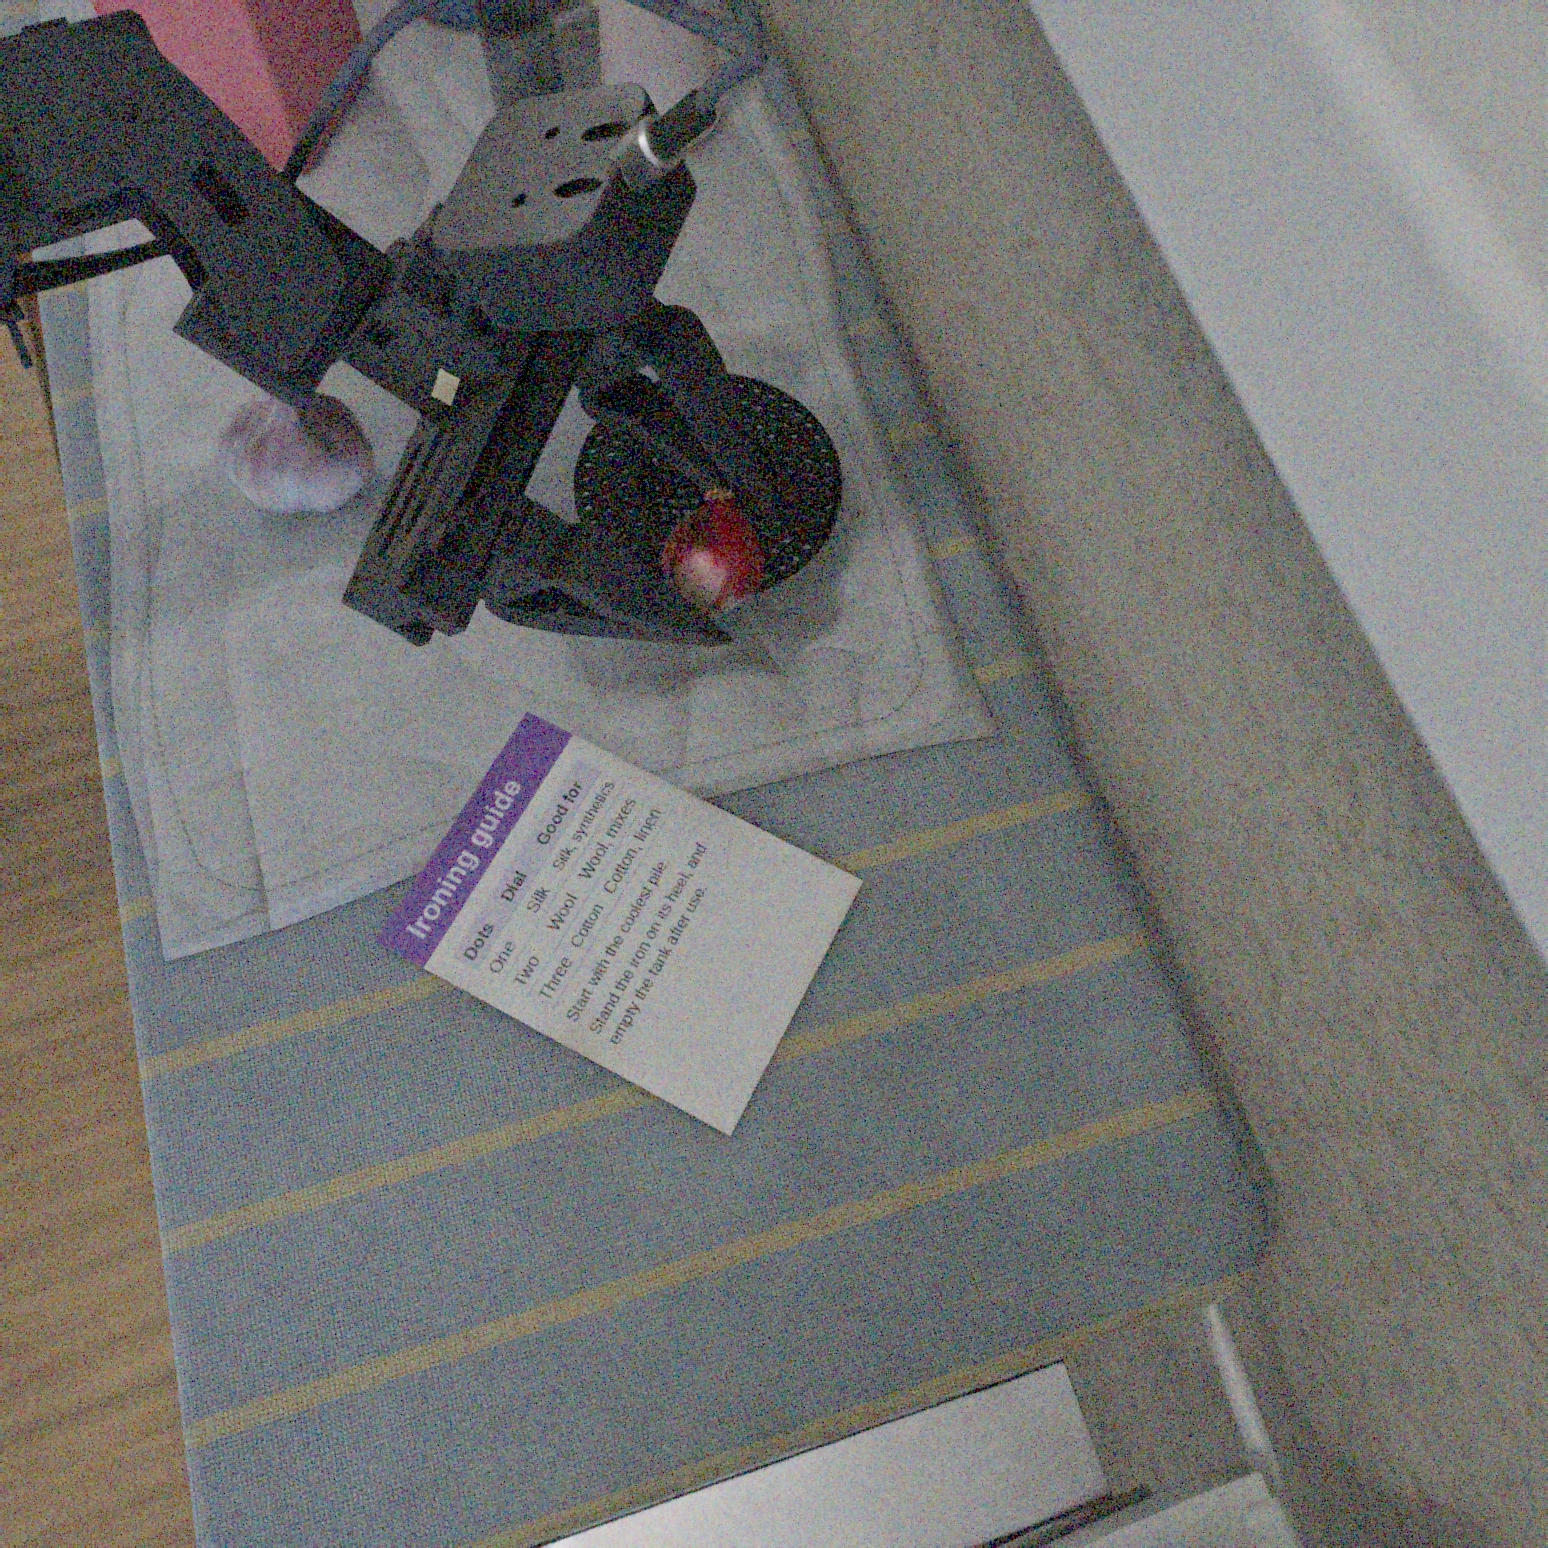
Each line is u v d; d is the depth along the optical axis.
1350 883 0.385
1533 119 0.051
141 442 0.545
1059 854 0.487
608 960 0.466
